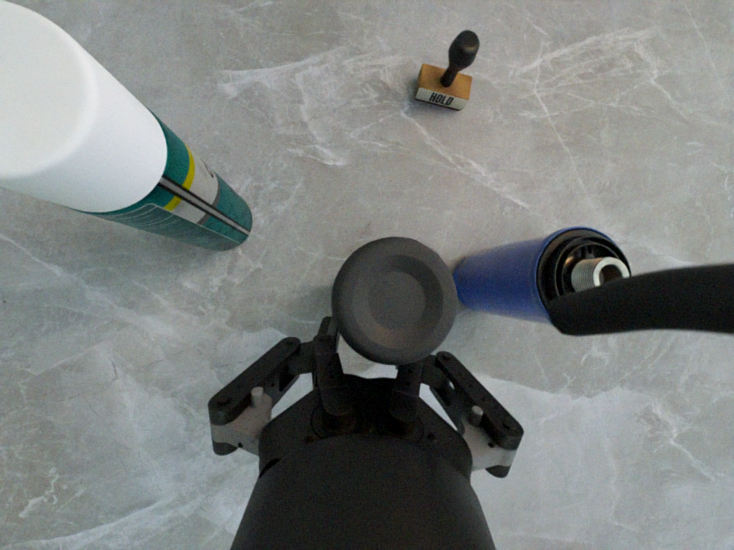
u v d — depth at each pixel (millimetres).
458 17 315
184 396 262
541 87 327
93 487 250
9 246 248
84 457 250
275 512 63
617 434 324
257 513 67
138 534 253
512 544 301
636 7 348
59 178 96
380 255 110
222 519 263
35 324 248
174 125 270
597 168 333
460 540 59
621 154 338
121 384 256
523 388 310
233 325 271
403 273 114
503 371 307
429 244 301
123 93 109
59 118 90
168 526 257
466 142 311
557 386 316
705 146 355
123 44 266
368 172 295
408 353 110
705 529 335
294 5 290
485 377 304
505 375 307
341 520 56
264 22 285
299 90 288
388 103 300
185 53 274
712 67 361
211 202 181
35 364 247
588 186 330
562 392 316
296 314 279
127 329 258
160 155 127
